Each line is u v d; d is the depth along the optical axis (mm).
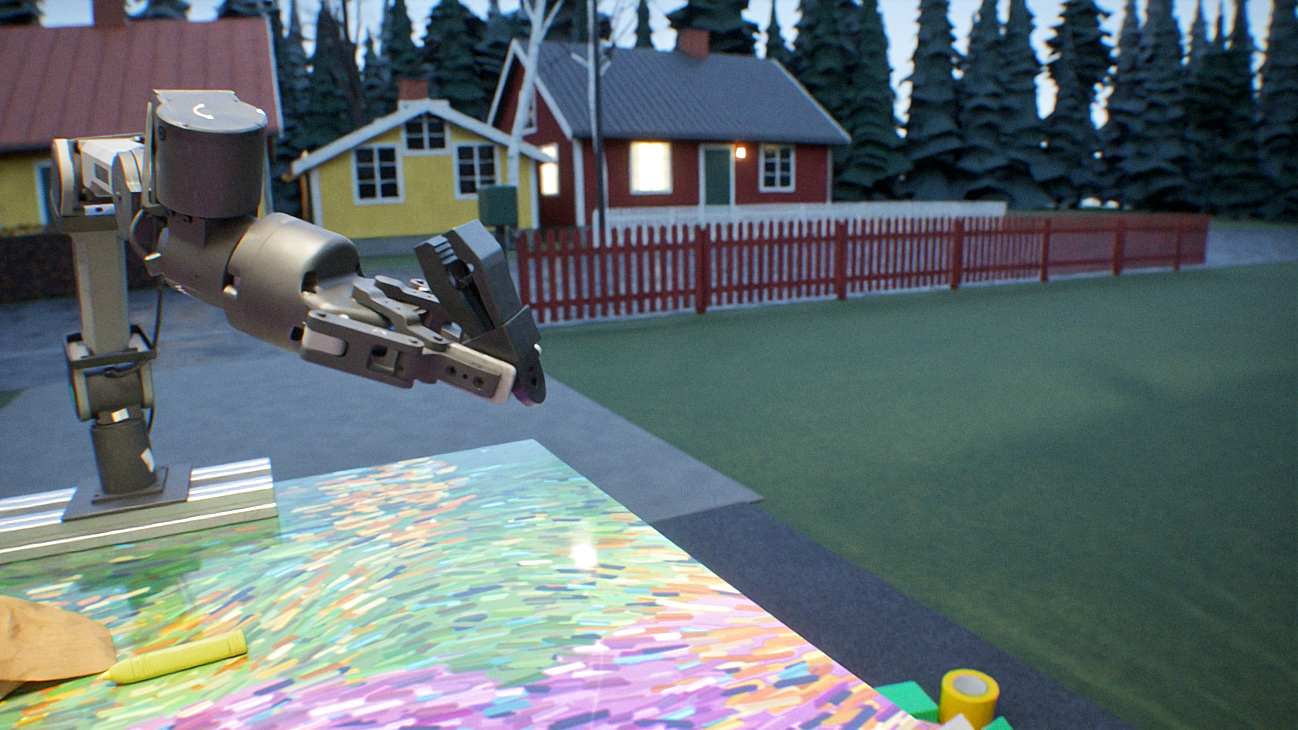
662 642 628
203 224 406
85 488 858
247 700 549
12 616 557
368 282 459
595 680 579
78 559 774
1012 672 1943
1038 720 1745
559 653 615
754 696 553
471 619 668
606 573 748
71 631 589
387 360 414
